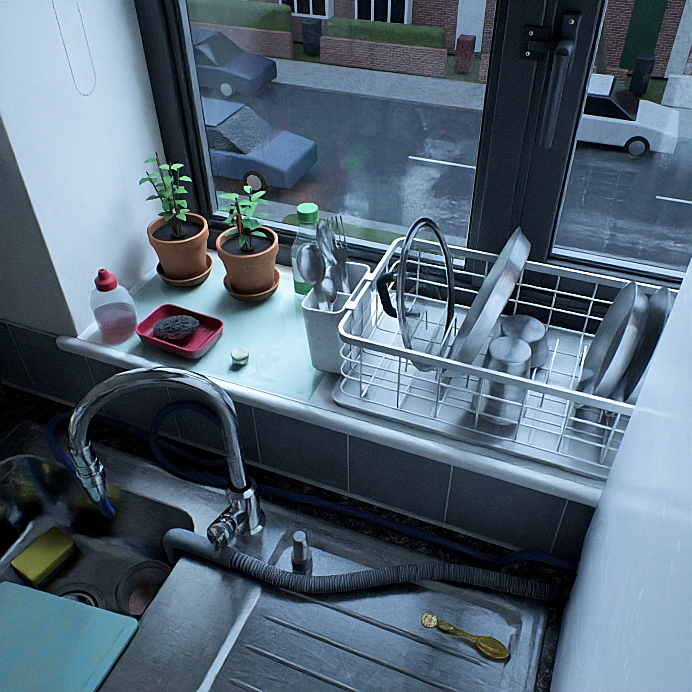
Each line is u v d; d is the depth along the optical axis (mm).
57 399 1198
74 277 1028
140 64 1052
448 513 972
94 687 811
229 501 936
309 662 845
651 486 493
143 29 1027
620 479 661
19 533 1152
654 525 448
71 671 837
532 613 884
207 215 1230
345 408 940
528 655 842
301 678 830
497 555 952
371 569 942
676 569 363
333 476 1024
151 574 1091
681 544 366
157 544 1103
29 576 1074
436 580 922
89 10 929
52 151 927
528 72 855
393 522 980
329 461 1004
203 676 827
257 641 866
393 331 1039
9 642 897
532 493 878
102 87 987
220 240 1097
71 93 935
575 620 730
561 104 880
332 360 950
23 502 1147
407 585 923
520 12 816
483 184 984
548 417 917
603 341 950
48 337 1088
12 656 877
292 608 900
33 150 896
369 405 938
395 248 1033
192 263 1131
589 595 671
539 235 1007
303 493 1038
